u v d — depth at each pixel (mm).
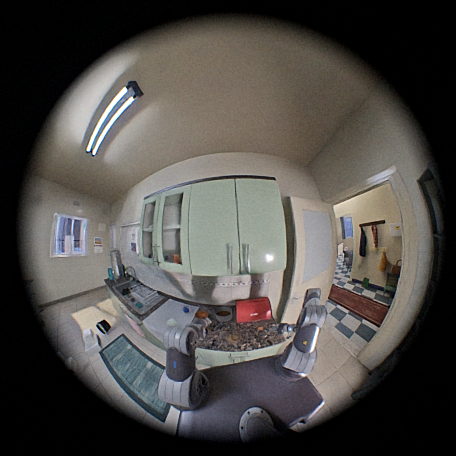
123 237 916
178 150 801
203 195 607
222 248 563
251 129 601
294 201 717
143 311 321
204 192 610
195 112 308
